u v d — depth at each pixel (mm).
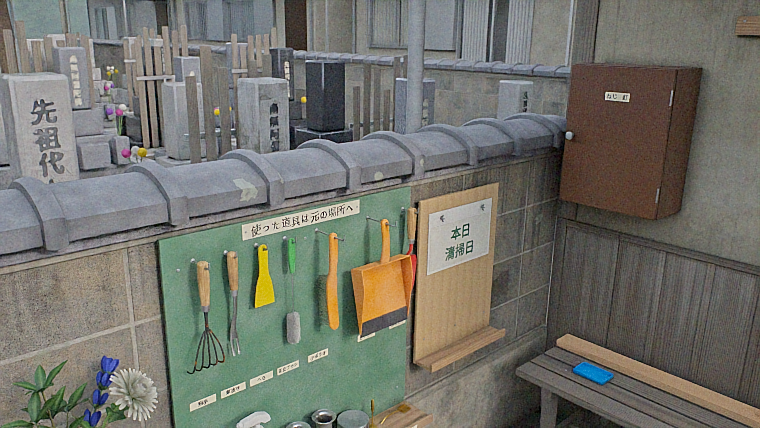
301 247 1761
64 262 1362
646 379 2423
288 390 1845
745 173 2150
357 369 2029
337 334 1932
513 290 2622
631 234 2497
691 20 2190
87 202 1330
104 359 1382
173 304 1528
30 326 1343
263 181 1592
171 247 1492
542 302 2808
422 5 2220
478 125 2327
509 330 2668
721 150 2194
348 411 2007
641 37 2329
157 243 1498
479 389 2587
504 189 2419
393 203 1975
